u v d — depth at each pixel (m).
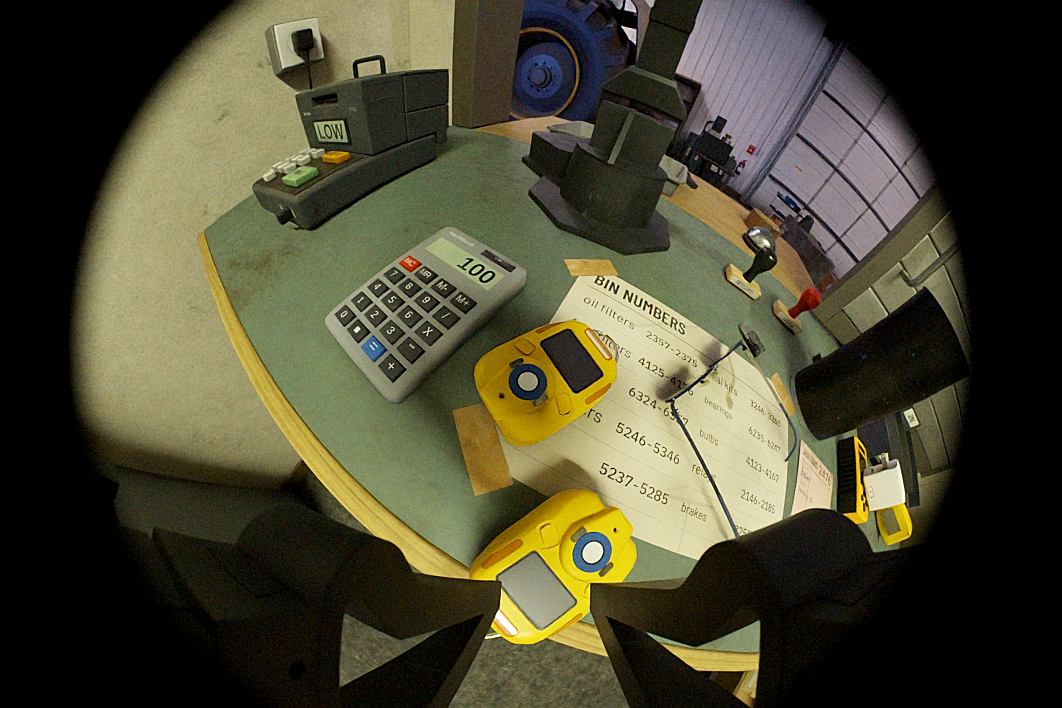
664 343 0.203
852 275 0.204
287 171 0.201
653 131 0.191
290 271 0.191
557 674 0.522
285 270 0.191
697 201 0.437
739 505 0.136
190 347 0.270
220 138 0.158
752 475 0.149
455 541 0.115
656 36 0.104
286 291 0.179
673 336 0.209
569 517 0.101
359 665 0.420
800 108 1.815
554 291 0.215
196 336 0.279
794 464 0.156
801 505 0.133
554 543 0.094
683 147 3.956
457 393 0.159
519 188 0.308
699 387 0.186
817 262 1.491
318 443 0.127
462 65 0.335
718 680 0.365
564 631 0.091
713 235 0.354
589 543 0.092
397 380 0.144
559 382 0.134
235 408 0.429
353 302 0.164
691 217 0.372
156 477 0.179
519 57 1.799
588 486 0.139
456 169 0.325
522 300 0.205
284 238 0.216
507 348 0.141
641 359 0.191
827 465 0.157
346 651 0.443
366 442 0.134
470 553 0.112
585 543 0.092
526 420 0.122
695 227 0.351
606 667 0.538
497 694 0.448
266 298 0.172
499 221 0.259
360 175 0.235
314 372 0.149
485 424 0.151
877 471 0.099
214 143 0.153
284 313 0.168
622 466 0.147
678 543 0.122
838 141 1.628
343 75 0.268
